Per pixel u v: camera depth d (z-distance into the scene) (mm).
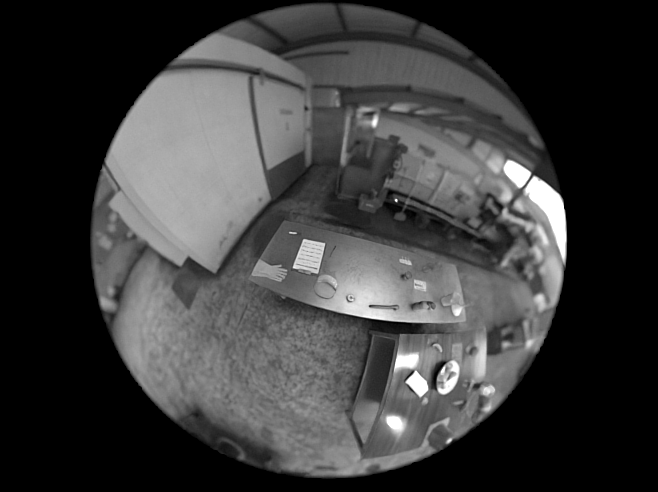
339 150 3987
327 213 2666
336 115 2905
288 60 1277
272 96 1221
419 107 3407
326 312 1478
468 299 1476
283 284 826
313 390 807
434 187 2080
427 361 531
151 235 553
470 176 3204
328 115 2951
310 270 909
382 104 4135
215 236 1505
